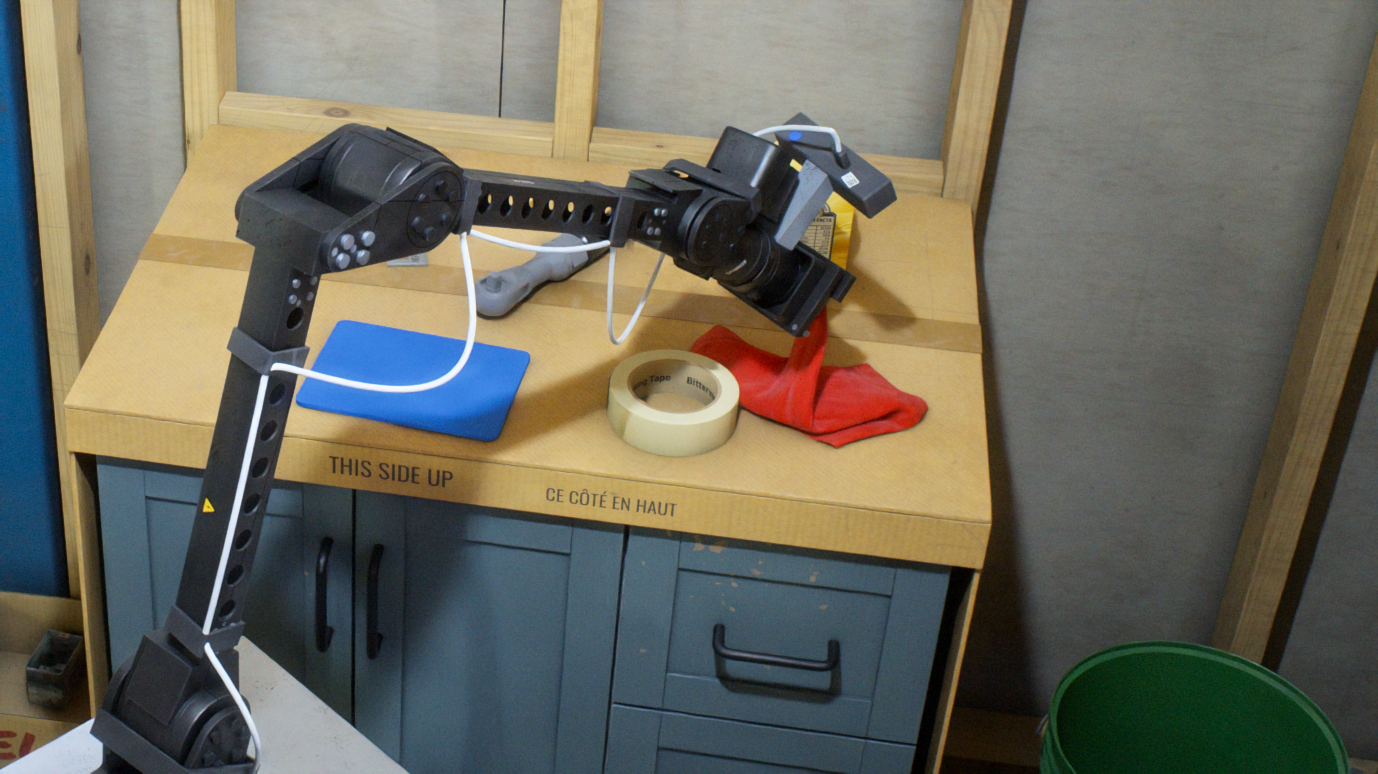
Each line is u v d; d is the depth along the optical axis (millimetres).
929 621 1904
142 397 1989
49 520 2834
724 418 1897
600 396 1979
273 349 1403
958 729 2709
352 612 2054
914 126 2355
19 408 2746
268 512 2011
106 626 2195
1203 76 2251
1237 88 2249
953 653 1937
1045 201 2364
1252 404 2432
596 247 1634
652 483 1881
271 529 2026
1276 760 2337
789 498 1856
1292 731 2308
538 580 1985
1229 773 2398
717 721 2017
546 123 2391
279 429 1440
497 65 2433
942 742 1961
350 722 2124
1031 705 2719
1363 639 2557
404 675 2082
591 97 2327
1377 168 2164
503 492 1922
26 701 2833
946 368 2006
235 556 1456
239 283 2148
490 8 2399
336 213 1406
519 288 2079
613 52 2393
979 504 1838
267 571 2053
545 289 2129
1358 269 2224
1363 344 2363
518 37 2410
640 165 2353
